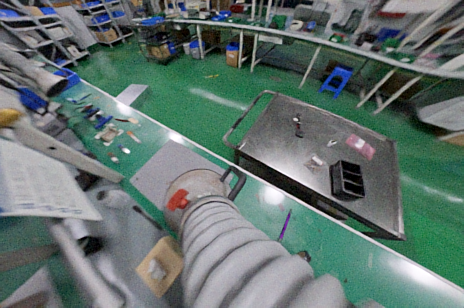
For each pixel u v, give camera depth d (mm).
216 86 2320
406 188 1220
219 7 2567
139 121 774
